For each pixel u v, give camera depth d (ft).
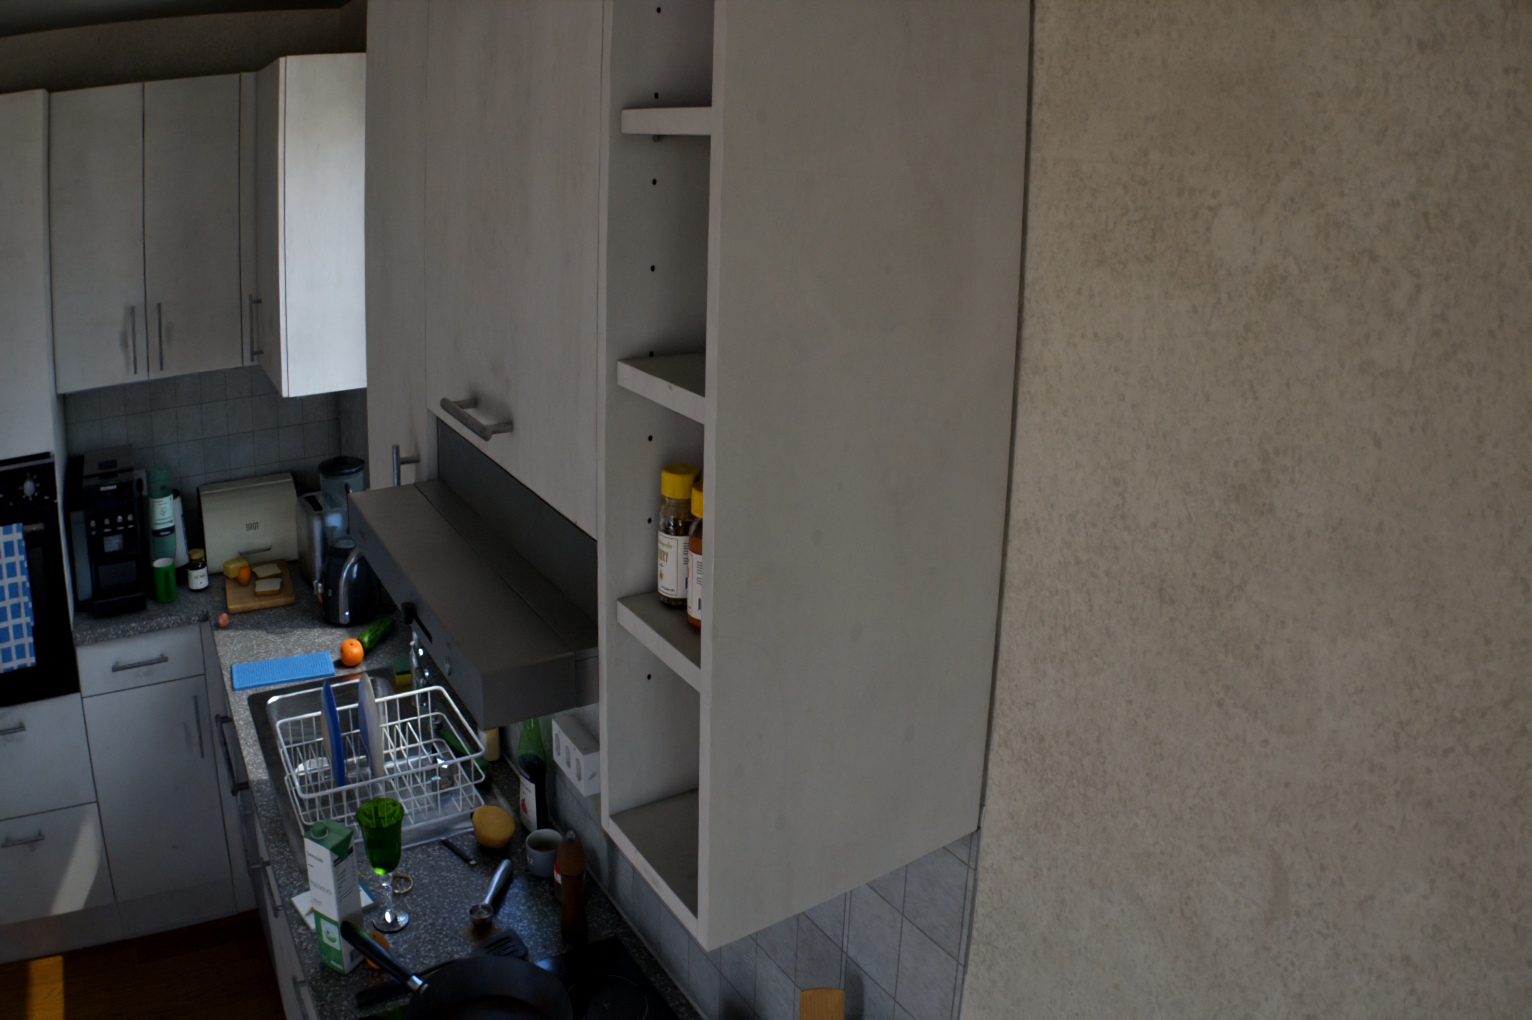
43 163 8.311
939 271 3.136
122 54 10.010
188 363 10.180
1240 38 2.583
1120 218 3.018
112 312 9.569
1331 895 2.557
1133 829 3.166
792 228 2.807
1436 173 2.147
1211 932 2.920
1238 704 2.809
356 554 8.065
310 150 8.983
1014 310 3.355
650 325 3.364
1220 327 2.762
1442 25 2.068
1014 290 3.339
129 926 10.143
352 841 5.647
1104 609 3.213
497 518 4.457
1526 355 1.992
